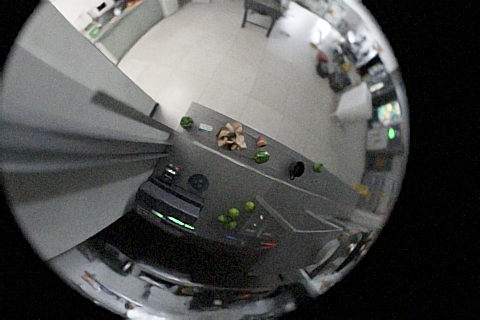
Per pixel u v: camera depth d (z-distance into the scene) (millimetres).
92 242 626
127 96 1089
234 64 1811
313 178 682
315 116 1566
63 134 127
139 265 560
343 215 451
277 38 1895
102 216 309
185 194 629
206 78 1795
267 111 1648
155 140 525
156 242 1085
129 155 380
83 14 625
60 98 104
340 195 579
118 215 450
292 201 626
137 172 532
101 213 302
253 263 980
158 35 2092
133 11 1347
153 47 2021
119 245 943
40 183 65
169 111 1748
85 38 354
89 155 208
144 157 452
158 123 537
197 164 728
